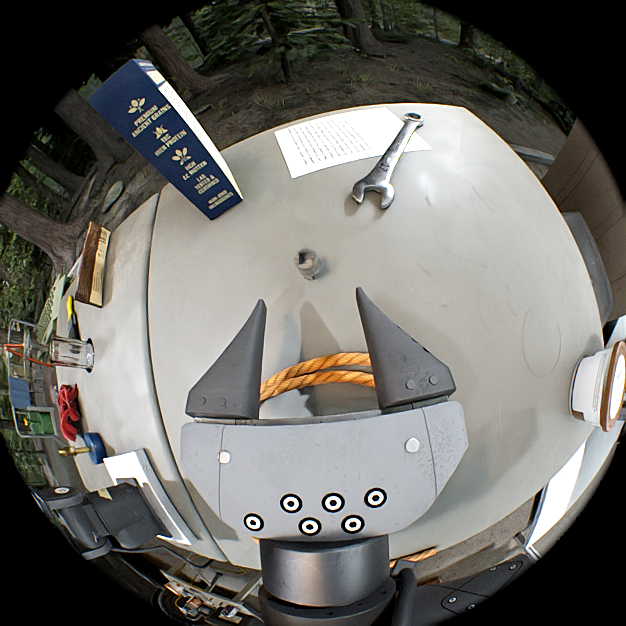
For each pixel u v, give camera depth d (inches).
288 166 8.40
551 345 4.69
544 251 5.31
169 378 7.53
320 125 8.81
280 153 8.79
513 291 5.53
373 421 3.00
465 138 7.09
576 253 4.62
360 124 8.33
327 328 6.67
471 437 5.00
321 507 2.22
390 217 6.98
